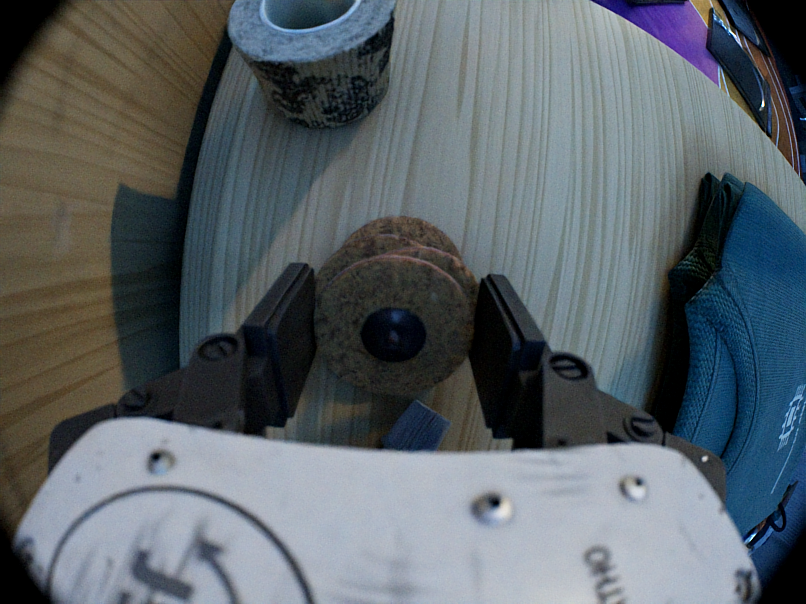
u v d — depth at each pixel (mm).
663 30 171
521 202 126
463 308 102
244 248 120
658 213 132
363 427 134
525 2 112
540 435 52
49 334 57
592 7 113
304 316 96
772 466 138
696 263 128
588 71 119
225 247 119
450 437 138
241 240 120
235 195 117
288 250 122
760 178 136
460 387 135
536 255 130
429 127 119
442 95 117
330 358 112
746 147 132
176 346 138
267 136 114
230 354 65
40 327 53
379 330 105
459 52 115
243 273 121
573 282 132
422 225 122
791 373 120
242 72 109
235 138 113
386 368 113
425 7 110
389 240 110
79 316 70
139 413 50
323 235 122
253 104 112
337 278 98
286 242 121
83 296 72
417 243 112
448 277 98
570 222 129
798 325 116
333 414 132
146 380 112
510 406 76
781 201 142
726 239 103
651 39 117
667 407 141
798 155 204
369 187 121
